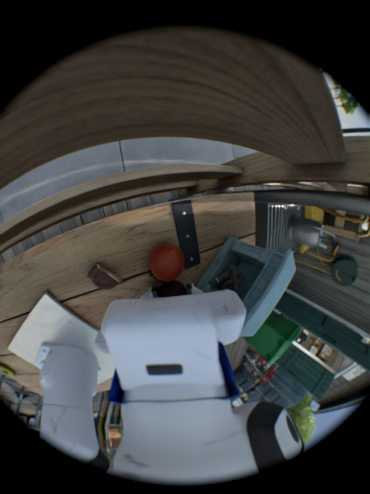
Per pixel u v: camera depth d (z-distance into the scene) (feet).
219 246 0.969
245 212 0.970
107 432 1.721
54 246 0.491
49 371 0.380
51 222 1.147
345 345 1.921
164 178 0.930
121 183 0.735
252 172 0.977
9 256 1.300
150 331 0.184
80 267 0.589
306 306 4.614
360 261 2.145
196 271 0.933
